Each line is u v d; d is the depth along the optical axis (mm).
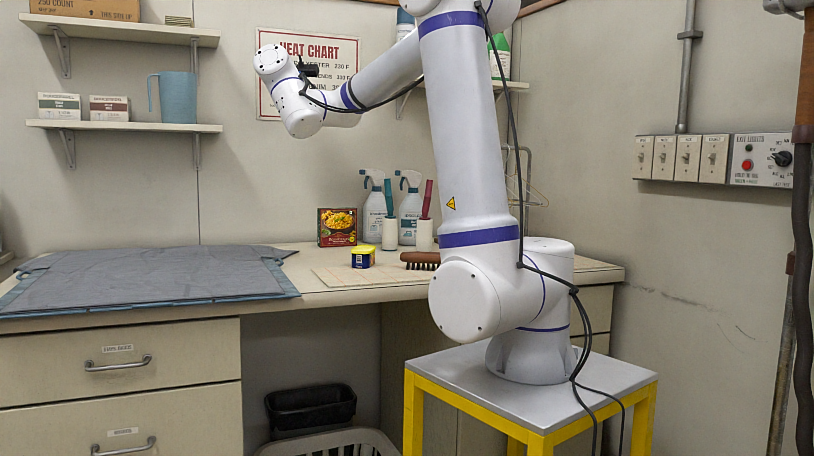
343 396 2019
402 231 1883
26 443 1082
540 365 1111
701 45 1346
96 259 1477
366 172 1891
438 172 1048
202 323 1179
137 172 1701
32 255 1625
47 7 1413
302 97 1434
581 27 1752
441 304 1028
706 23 1330
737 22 1254
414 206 1873
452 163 1013
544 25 1932
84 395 1111
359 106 1468
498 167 1023
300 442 1785
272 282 1266
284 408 1953
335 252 1738
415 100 2010
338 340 2027
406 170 1866
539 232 2003
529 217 2058
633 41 1551
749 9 1225
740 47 1250
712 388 1349
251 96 1796
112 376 1126
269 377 1948
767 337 1213
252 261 1499
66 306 1029
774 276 1195
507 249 997
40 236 1626
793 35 1137
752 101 1228
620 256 1628
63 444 1108
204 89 1740
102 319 1085
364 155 1967
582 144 1769
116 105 1553
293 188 1888
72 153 1624
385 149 1993
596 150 1709
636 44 1541
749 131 1238
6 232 1592
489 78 1036
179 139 1733
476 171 1001
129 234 1716
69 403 1103
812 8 954
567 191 1847
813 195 1113
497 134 1037
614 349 1663
